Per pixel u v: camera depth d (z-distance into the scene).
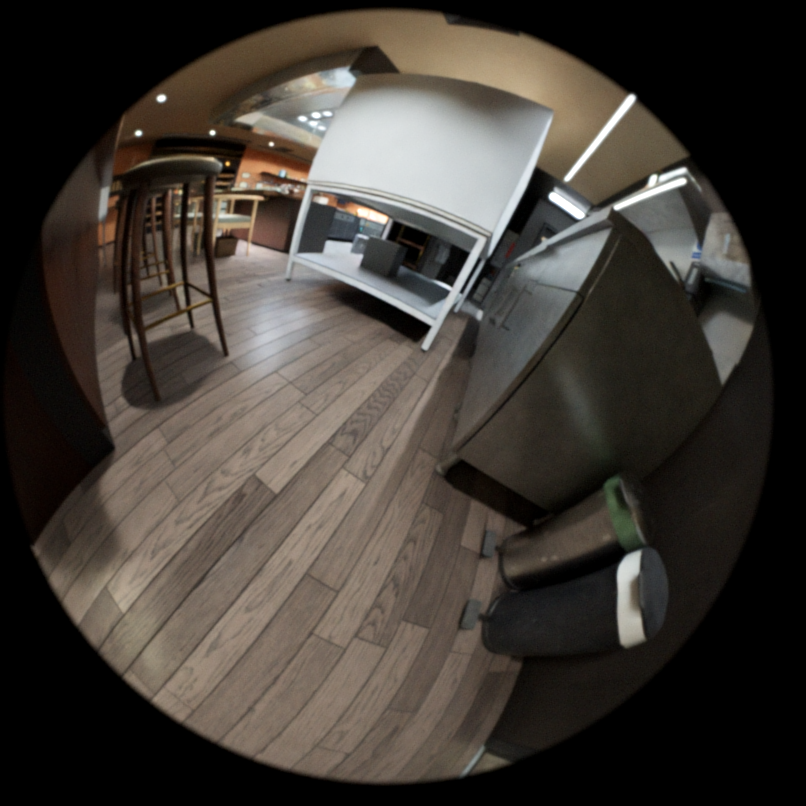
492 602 0.417
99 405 0.249
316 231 2.302
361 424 0.771
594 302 0.275
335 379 0.888
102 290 0.559
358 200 1.453
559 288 0.393
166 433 0.433
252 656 0.169
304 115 1.192
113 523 0.178
